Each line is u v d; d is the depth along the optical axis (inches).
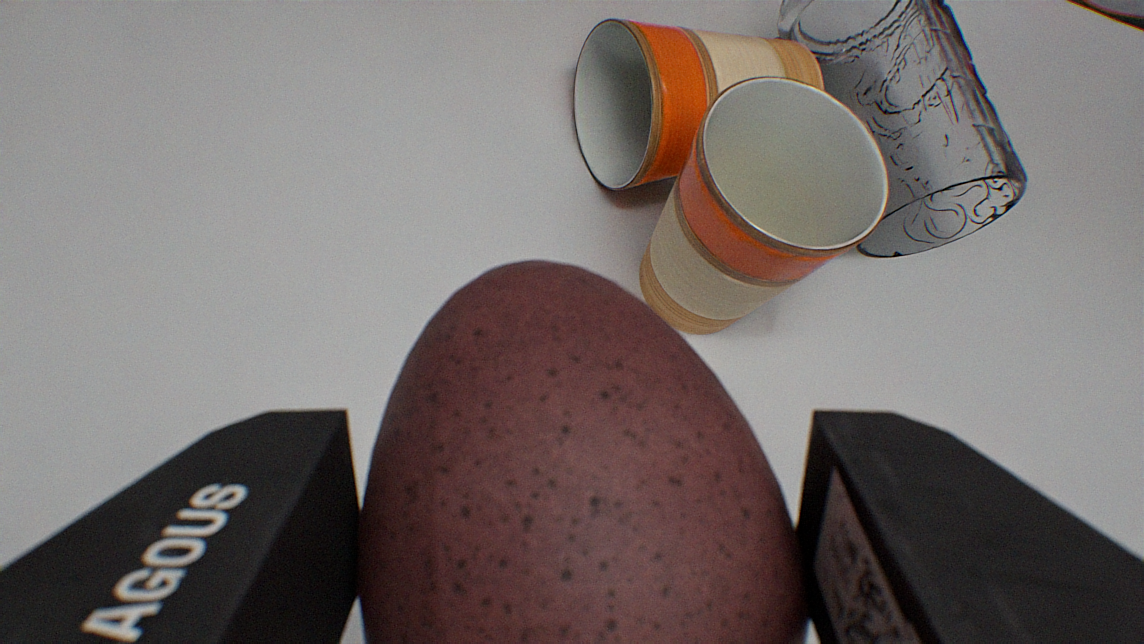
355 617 11.59
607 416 3.35
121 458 11.64
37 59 13.71
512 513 3.18
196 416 12.12
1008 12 20.86
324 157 14.34
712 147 12.92
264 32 15.04
